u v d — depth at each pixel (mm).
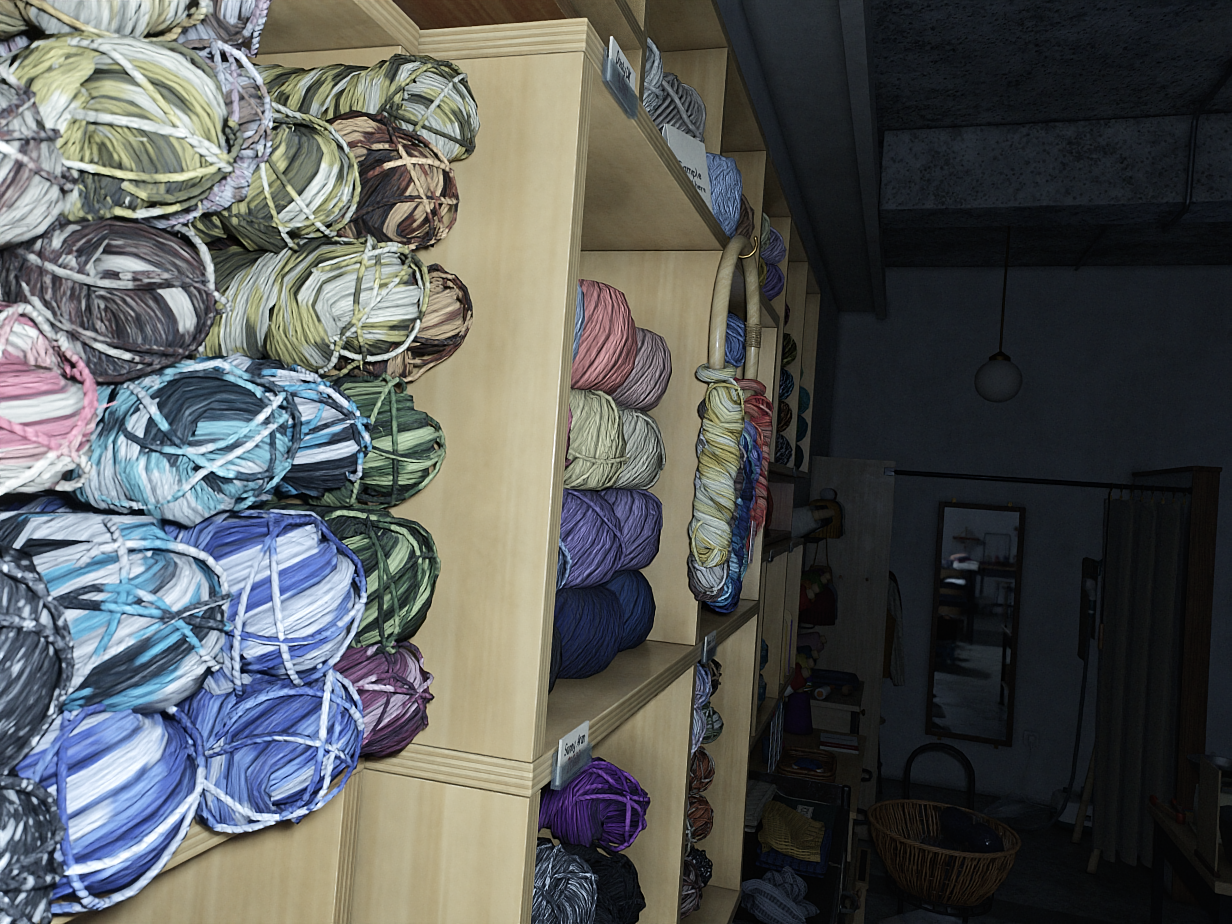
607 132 627
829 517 3716
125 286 288
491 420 518
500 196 521
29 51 265
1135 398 5894
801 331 2562
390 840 526
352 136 428
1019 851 5116
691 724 912
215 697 370
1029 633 6016
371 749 444
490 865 508
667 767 909
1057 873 4856
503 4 843
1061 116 3771
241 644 352
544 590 505
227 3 346
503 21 874
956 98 3662
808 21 2535
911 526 6247
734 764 1314
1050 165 3815
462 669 517
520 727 506
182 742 326
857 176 3715
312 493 404
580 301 608
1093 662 5906
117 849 298
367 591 434
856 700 4561
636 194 756
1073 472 5978
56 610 256
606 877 849
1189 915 4493
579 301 606
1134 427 5889
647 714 917
